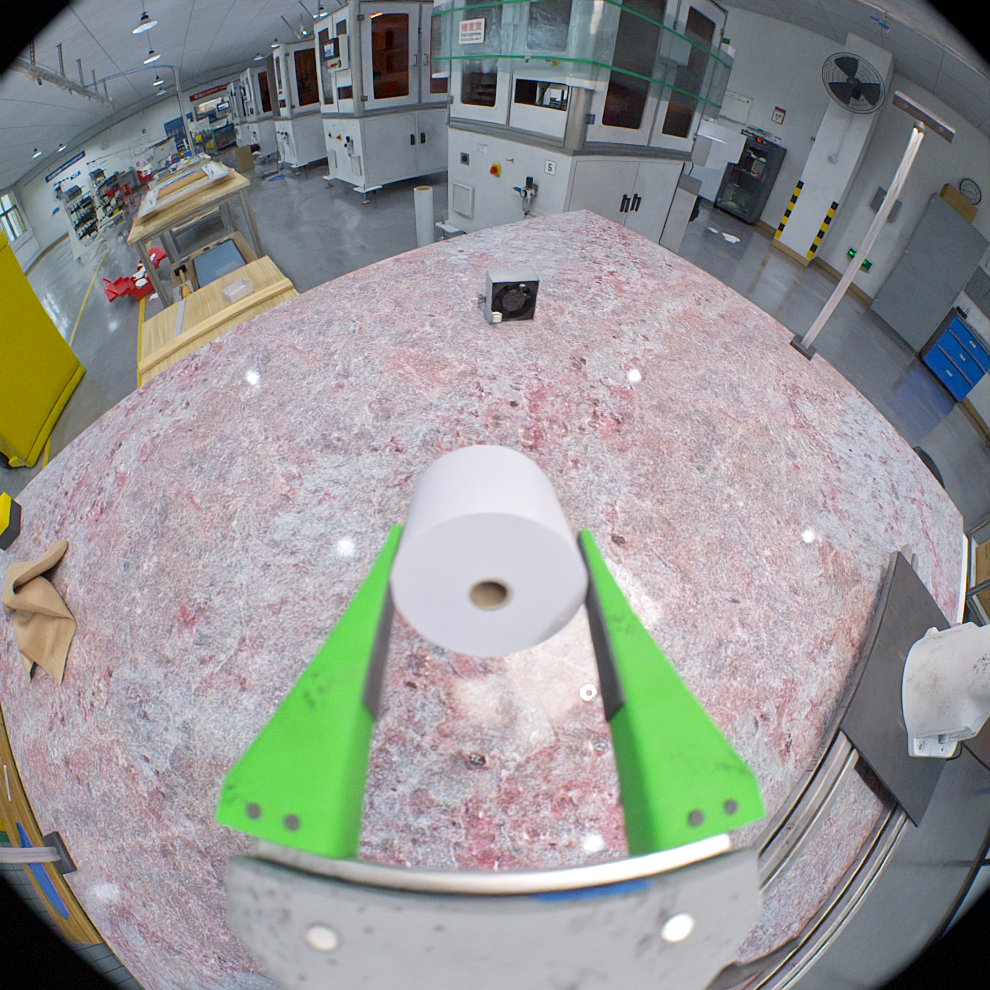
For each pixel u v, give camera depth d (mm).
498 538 115
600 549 389
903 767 190
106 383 1530
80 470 383
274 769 62
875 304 2732
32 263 4167
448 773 266
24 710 170
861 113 1321
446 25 1038
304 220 2619
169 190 1305
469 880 52
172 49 1898
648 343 583
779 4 1005
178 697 262
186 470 403
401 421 462
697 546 396
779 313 2286
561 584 124
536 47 924
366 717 86
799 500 438
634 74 964
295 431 445
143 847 149
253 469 411
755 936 135
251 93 3374
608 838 234
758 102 2487
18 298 834
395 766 265
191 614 311
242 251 1854
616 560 383
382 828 231
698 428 491
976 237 1178
